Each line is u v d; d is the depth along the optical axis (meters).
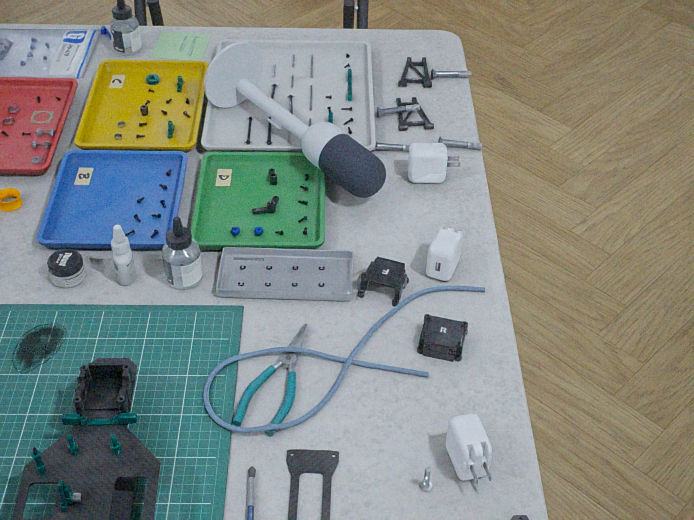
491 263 1.125
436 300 1.079
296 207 1.184
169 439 0.932
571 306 2.109
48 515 0.870
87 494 0.847
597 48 2.888
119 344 1.018
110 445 0.873
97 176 1.219
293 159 1.242
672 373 1.977
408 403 0.974
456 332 1.014
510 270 2.187
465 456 0.878
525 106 2.660
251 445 0.933
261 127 1.303
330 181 1.228
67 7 2.996
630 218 2.327
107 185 1.207
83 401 0.909
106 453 0.878
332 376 0.997
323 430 0.947
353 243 1.145
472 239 1.154
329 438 0.940
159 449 0.924
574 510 1.739
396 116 1.335
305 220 1.167
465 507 0.888
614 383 1.955
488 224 1.175
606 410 1.905
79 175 1.219
